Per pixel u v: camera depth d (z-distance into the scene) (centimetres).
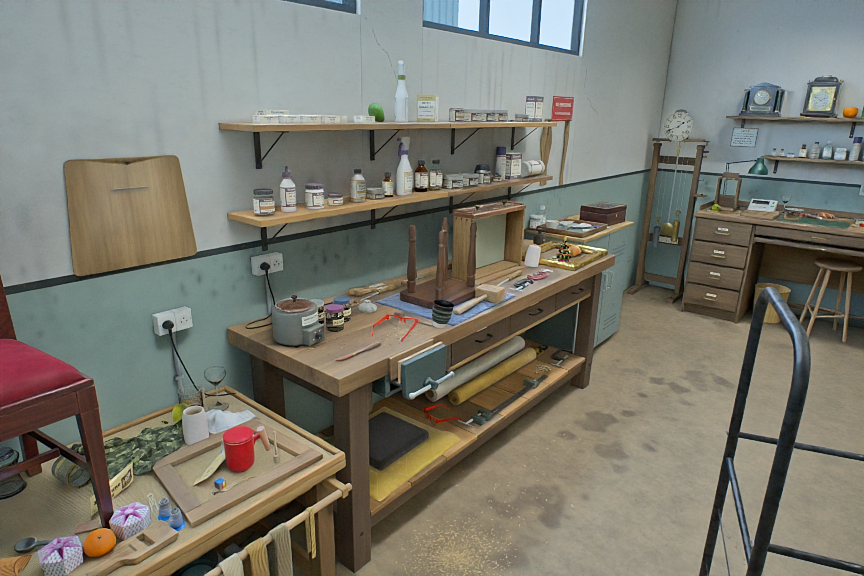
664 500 256.5
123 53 169.9
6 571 128.6
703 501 256.4
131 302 187.4
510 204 302.1
